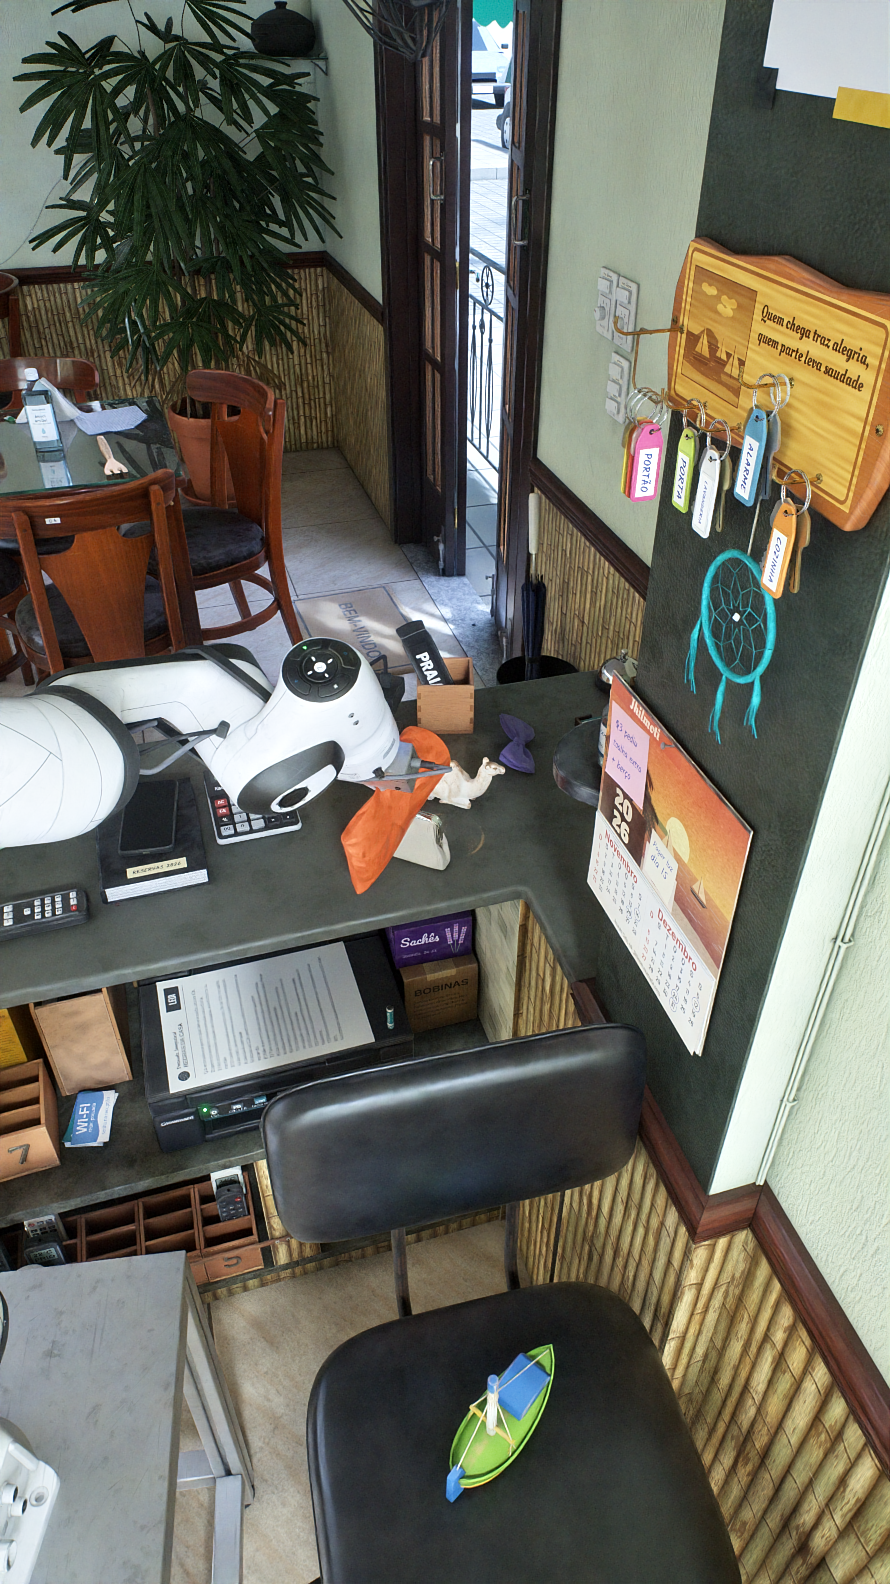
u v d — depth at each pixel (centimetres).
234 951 126.4
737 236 65.6
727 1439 118.8
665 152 170.8
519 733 158.0
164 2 382.5
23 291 423.9
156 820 139.4
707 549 76.1
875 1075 78.2
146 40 387.5
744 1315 108.1
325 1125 91.5
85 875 136.2
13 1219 145.8
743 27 61.3
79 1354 104.4
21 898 132.7
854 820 70.1
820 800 68.0
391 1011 150.5
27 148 396.5
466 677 165.3
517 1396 101.9
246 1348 169.1
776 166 60.6
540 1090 95.6
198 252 434.2
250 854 139.5
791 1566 107.9
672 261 174.8
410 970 163.4
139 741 305.3
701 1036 90.7
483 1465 98.7
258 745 92.5
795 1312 94.9
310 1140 91.9
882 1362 84.4
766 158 61.4
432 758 124.4
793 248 60.5
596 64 188.0
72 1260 170.6
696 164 162.7
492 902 134.6
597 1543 96.7
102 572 242.4
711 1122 93.4
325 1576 96.5
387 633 353.5
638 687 92.0
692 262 68.6
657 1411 106.2
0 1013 147.4
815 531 63.2
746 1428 112.9
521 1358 104.9
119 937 127.3
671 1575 94.9
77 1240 167.6
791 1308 97.5
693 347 70.3
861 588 60.0
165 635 266.7
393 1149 94.8
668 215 173.4
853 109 53.5
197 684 95.3
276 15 377.7
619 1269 127.0
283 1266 174.3
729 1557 96.9
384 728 101.2
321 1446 104.0
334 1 359.8
